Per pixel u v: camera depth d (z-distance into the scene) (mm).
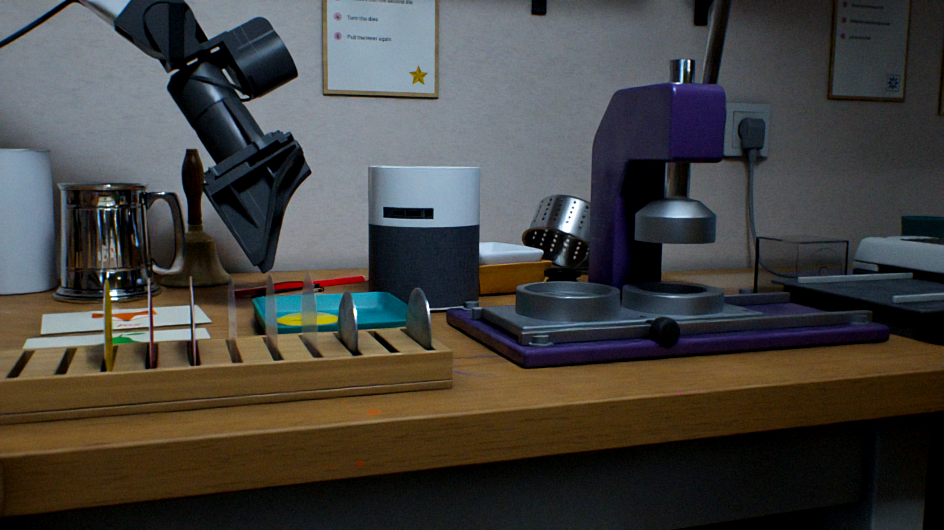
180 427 490
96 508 465
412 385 569
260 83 877
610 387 586
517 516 601
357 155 1183
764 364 656
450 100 1217
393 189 844
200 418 507
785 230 1433
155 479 471
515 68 1242
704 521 654
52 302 894
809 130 1424
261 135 866
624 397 565
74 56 1053
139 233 915
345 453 505
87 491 460
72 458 456
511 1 1228
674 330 666
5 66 1030
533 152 1268
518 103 1251
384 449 513
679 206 718
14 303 885
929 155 1515
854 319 746
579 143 1290
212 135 851
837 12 1409
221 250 1139
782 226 1430
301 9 1135
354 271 1157
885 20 1442
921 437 701
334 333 630
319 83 1154
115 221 892
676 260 1371
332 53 1150
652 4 1302
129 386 510
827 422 622
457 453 529
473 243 876
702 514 653
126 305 881
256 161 848
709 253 1390
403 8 1174
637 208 796
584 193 1303
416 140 1207
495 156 1249
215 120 850
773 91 1392
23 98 1041
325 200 1176
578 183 1298
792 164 1422
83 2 830
